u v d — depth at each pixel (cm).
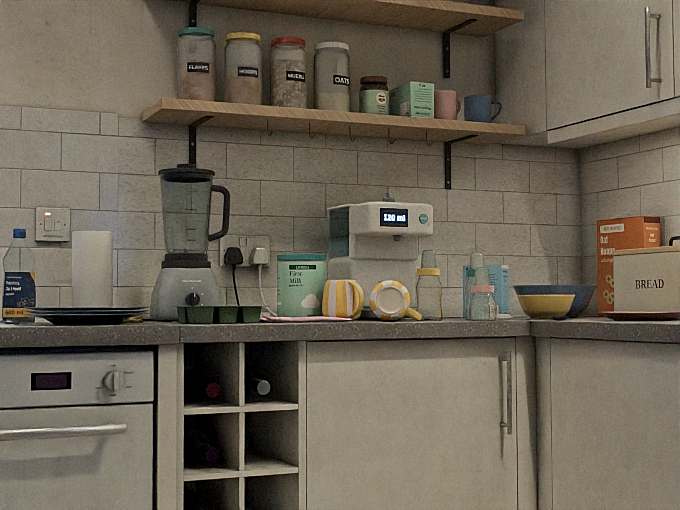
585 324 237.5
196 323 230.4
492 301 294.7
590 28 285.9
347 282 262.8
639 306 274.4
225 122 283.5
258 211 294.6
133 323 241.3
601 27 281.6
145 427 220.0
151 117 275.5
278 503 246.0
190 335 222.0
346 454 239.7
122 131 280.0
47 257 270.5
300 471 234.9
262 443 256.6
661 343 220.5
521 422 259.5
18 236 247.9
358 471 240.7
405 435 246.1
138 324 228.8
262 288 294.0
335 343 239.9
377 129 296.0
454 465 251.0
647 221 300.0
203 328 223.3
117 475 217.2
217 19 293.4
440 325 246.7
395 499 244.2
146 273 280.8
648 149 310.1
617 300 283.3
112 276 263.1
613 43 276.9
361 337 238.2
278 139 298.1
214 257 288.7
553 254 334.5
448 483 250.1
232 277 290.5
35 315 222.2
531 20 312.0
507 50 323.5
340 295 261.6
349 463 239.9
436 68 321.4
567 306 272.7
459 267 320.2
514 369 259.2
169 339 220.1
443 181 319.4
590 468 241.4
